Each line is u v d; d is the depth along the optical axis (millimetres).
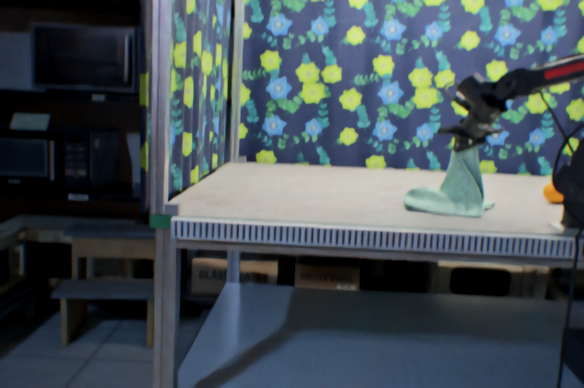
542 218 1577
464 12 2465
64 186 2782
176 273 1440
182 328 2692
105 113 3196
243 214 1453
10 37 3139
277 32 2503
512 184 2253
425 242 1366
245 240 1376
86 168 2766
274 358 1871
